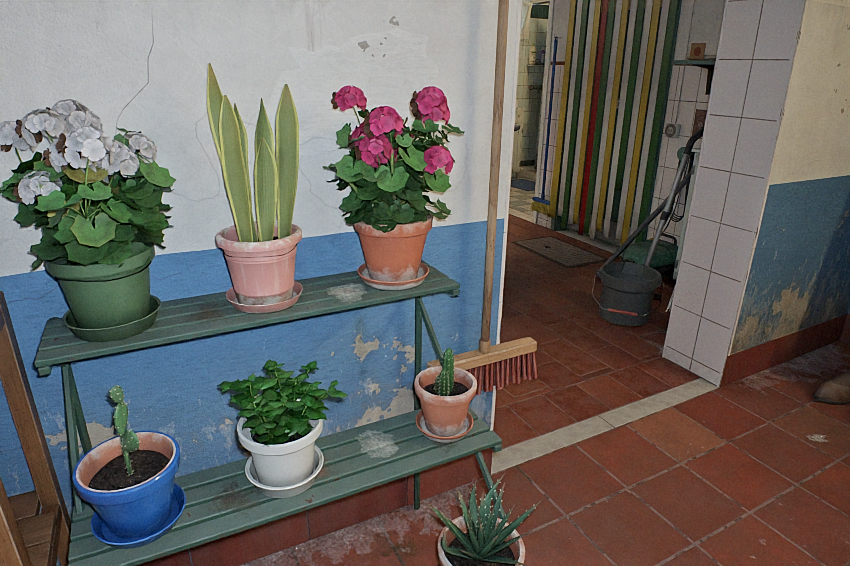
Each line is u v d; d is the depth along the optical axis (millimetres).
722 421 2021
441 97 997
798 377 2318
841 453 1840
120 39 931
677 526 1544
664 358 2474
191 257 1104
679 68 3215
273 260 999
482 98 1295
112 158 732
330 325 1305
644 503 1631
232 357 1217
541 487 1695
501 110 1265
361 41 1121
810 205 2123
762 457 1826
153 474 872
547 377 2313
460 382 1165
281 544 1447
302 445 923
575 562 1429
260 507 941
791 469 1767
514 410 2085
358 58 1130
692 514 1586
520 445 1888
